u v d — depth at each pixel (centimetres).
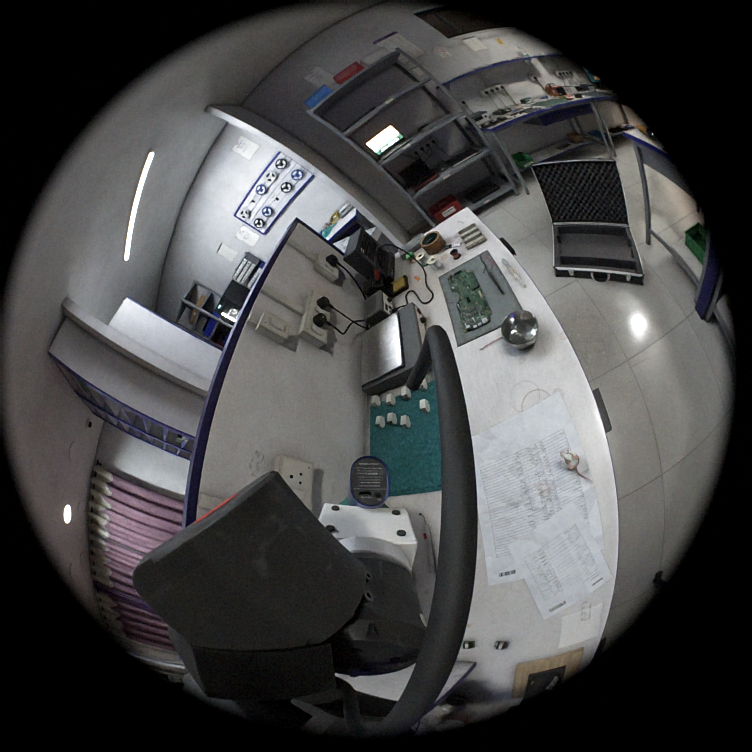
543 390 39.2
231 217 218.4
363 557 10.0
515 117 81.2
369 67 67.4
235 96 80.1
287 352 60.8
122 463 202.2
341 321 83.8
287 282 70.7
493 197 162.6
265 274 64.7
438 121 113.0
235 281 299.1
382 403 70.5
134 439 235.6
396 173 189.6
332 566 5.6
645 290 57.1
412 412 61.4
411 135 150.0
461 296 64.9
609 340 75.2
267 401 51.0
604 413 29.6
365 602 5.3
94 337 84.2
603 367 75.3
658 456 35.9
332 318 80.7
